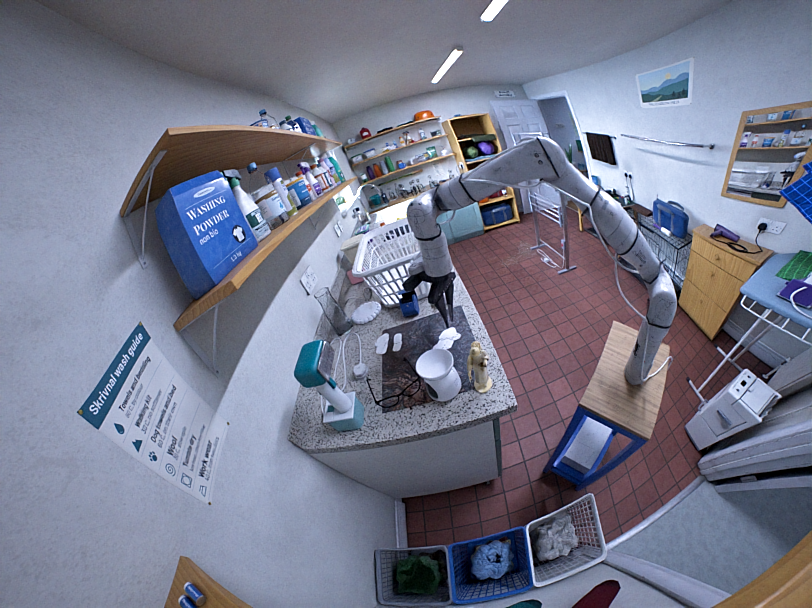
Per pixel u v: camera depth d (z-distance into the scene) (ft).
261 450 1.598
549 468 2.801
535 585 0.808
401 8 1.227
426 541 2.796
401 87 6.564
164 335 1.062
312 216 4.374
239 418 1.540
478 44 2.776
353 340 3.232
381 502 3.021
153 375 0.858
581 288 6.080
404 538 2.864
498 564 1.500
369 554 1.927
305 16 0.943
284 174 3.549
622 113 2.823
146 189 0.709
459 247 10.912
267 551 0.872
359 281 4.457
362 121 9.110
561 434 3.496
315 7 0.830
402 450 2.071
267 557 0.815
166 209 0.834
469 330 2.608
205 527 0.584
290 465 1.832
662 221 3.093
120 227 0.631
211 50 0.716
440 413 1.970
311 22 1.121
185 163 0.949
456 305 3.021
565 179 1.219
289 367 2.492
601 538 0.872
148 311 0.938
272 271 2.709
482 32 2.065
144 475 0.426
